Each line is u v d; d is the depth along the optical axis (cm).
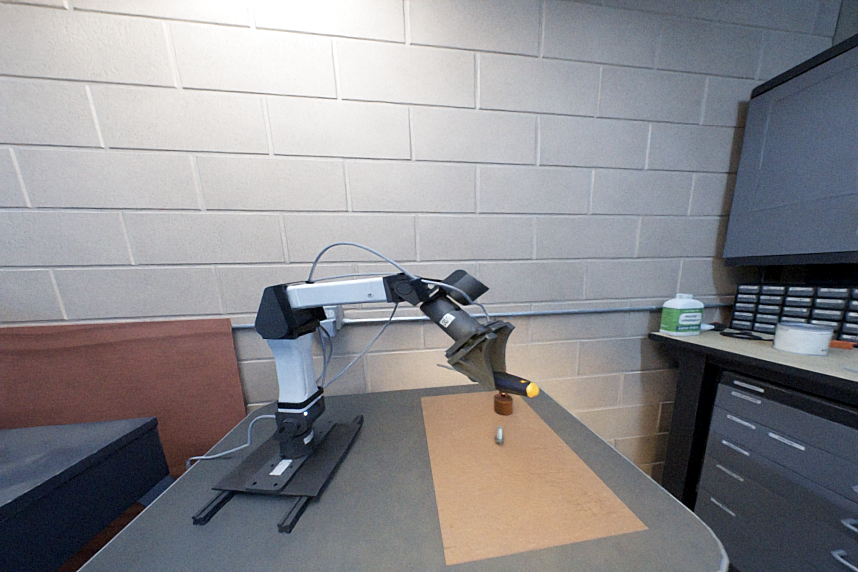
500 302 86.2
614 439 104.8
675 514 38.3
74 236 66.0
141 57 61.4
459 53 70.9
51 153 62.3
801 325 69.2
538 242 84.2
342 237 75.3
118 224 66.9
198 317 74.0
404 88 70.5
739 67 83.0
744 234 85.0
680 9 77.1
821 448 57.3
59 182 63.6
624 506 39.7
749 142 82.4
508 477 45.8
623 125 81.1
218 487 42.7
